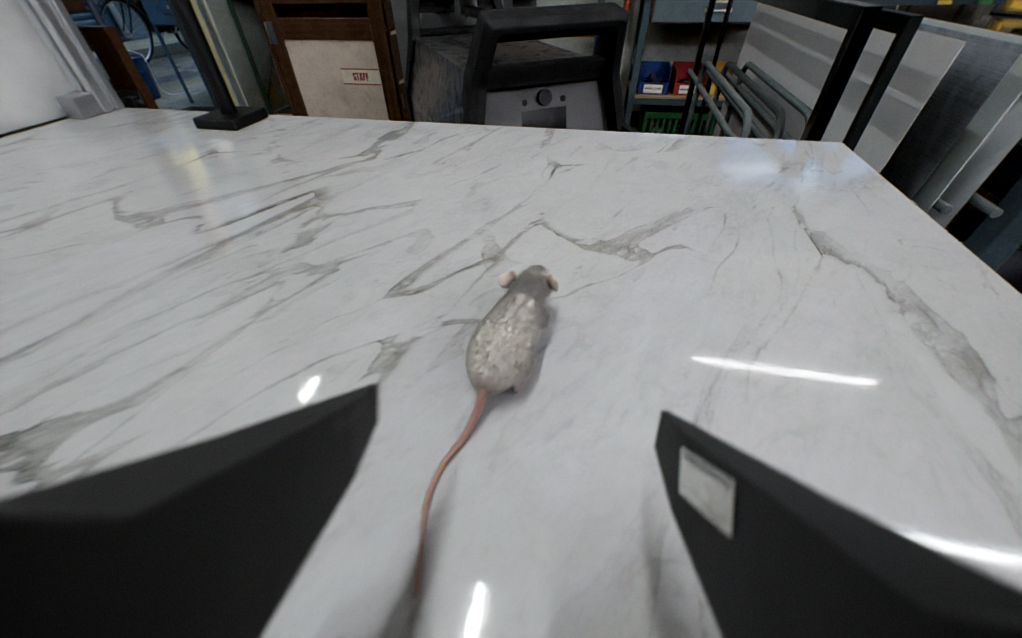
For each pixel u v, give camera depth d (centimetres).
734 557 6.5
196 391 18.6
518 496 14.6
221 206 33.0
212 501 5.2
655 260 25.8
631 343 20.3
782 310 21.9
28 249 28.5
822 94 52.0
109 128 50.3
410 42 101.7
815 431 16.3
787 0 65.7
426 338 20.9
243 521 5.8
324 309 22.8
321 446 7.4
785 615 5.4
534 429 16.7
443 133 46.0
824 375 18.5
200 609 5.3
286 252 27.5
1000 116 50.9
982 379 18.1
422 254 26.9
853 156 38.2
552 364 19.3
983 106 53.3
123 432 17.0
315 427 7.2
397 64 157.1
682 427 8.4
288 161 40.4
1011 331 20.4
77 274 26.0
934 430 16.3
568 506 14.3
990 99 52.5
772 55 102.2
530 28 57.7
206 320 22.3
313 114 169.3
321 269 25.8
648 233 28.3
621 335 20.7
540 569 12.8
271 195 34.4
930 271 24.3
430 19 113.5
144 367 19.8
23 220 31.9
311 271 25.7
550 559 13.0
